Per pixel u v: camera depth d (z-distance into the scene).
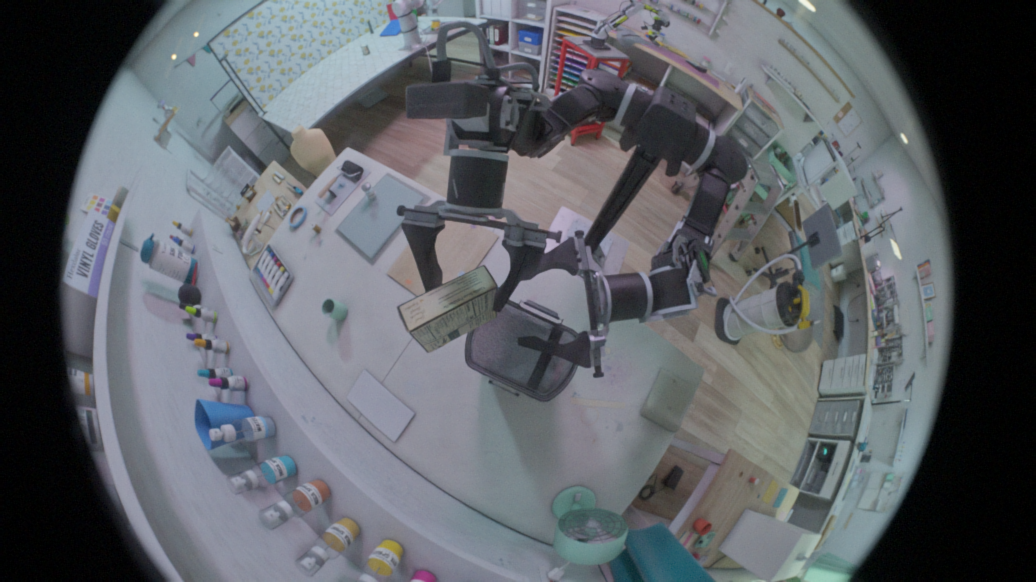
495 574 0.192
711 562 0.414
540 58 1.700
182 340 0.218
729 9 0.514
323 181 0.805
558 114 0.383
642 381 0.621
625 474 0.548
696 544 0.460
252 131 1.291
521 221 0.235
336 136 1.946
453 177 0.212
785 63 0.522
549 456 0.570
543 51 1.602
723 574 0.350
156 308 0.169
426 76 2.199
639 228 1.647
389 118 1.977
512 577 0.193
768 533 0.285
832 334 1.389
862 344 0.893
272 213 0.821
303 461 0.226
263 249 0.772
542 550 0.458
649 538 0.420
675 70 1.322
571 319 0.668
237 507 0.117
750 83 0.921
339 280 0.693
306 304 0.671
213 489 0.102
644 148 0.466
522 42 1.620
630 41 1.079
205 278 0.297
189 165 0.631
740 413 1.270
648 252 1.598
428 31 1.332
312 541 0.171
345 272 0.700
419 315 0.255
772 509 0.446
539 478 0.553
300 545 0.149
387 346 0.644
